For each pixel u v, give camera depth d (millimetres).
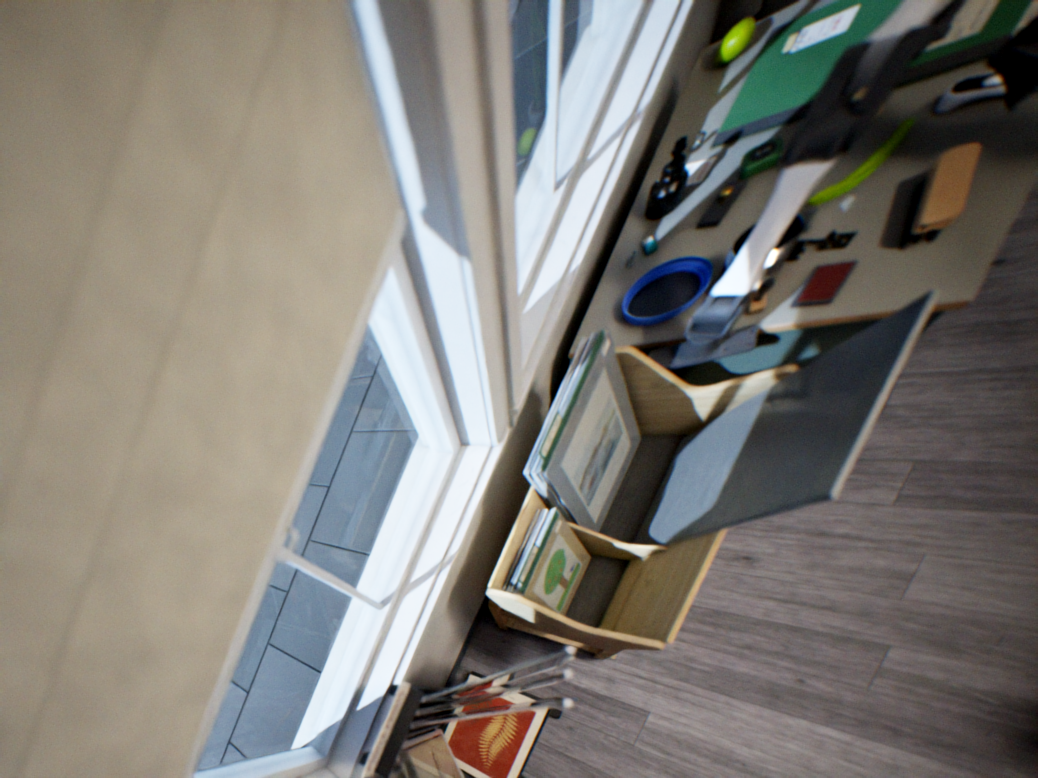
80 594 383
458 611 1447
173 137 310
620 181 1100
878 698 1086
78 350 311
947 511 1072
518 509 1635
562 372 1375
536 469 932
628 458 1162
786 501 718
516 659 1688
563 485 984
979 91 727
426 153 485
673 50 961
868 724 1088
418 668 1291
